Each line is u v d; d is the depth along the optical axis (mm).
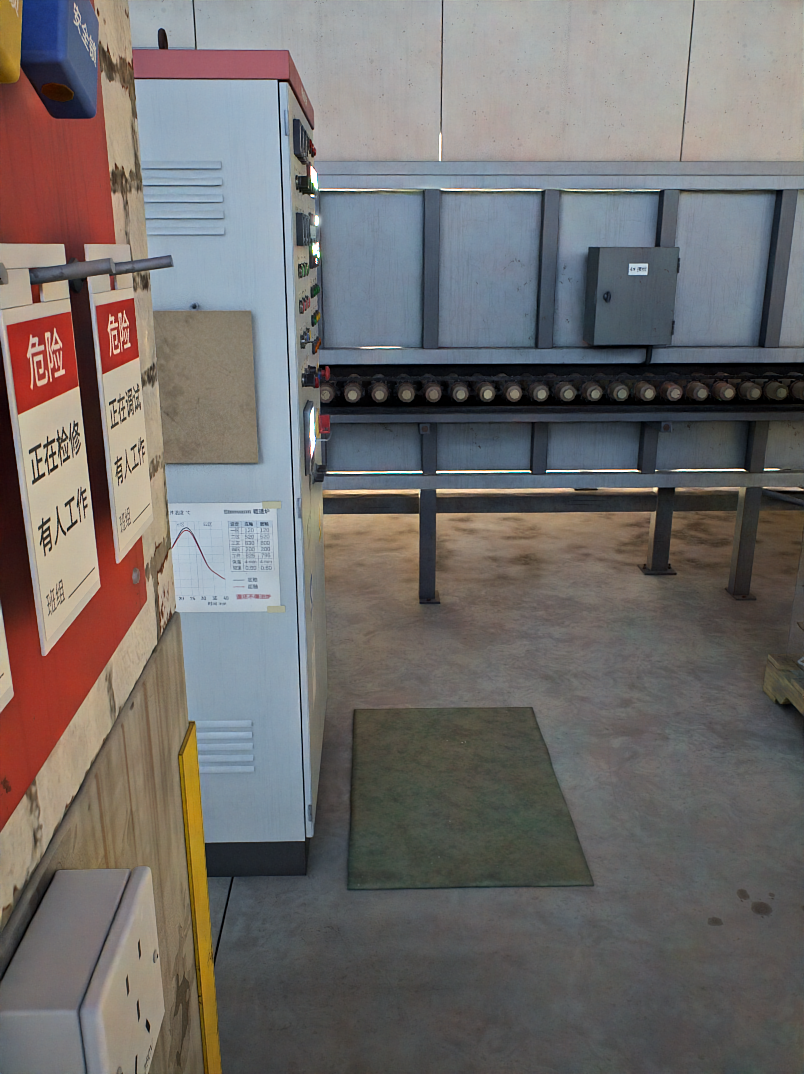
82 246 430
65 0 316
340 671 3336
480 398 3477
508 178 3489
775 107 3466
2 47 259
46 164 383
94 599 444
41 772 426
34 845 417
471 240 3615
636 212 3600
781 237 3582
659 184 3509
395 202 3565
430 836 2393
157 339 1834
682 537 4865
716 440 3886
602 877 2246
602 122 3466
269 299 1837
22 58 313
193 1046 757
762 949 2016
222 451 1906
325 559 4530
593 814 2495
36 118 372
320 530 2637
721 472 3880
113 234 482
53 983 365
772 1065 1730
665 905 2150
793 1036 1794
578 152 3495
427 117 3445
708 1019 1833
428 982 1926
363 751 2796
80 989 362
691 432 3872
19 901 401
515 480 3849
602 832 2418
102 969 371
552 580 4242
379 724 2953
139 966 410
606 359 3706
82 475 369
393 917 2113
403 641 3589
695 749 2817
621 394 3406
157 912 637
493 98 3431
